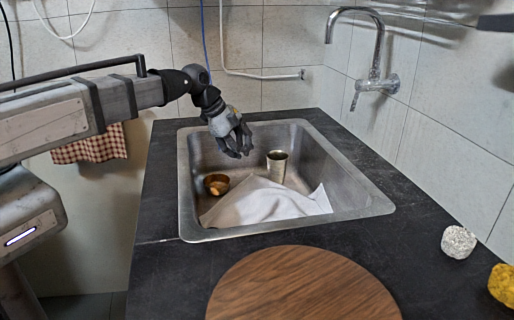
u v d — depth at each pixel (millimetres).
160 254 525
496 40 472
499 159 490
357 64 910
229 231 572
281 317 383
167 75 648
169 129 1005
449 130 601
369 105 872
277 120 1068
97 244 1277
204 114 848
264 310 392
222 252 529
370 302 398
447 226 577
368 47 847
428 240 547
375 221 598
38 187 519
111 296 1391
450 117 595
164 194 681
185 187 702
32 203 485
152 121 1090
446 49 580
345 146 888
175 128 1013
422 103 670
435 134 642
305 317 382
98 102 536
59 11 872
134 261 511
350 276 438
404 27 694
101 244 1281
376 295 407
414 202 650
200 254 525
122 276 1383
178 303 440
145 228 583
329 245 542
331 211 857
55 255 1260
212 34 1001
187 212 622
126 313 422
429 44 625
